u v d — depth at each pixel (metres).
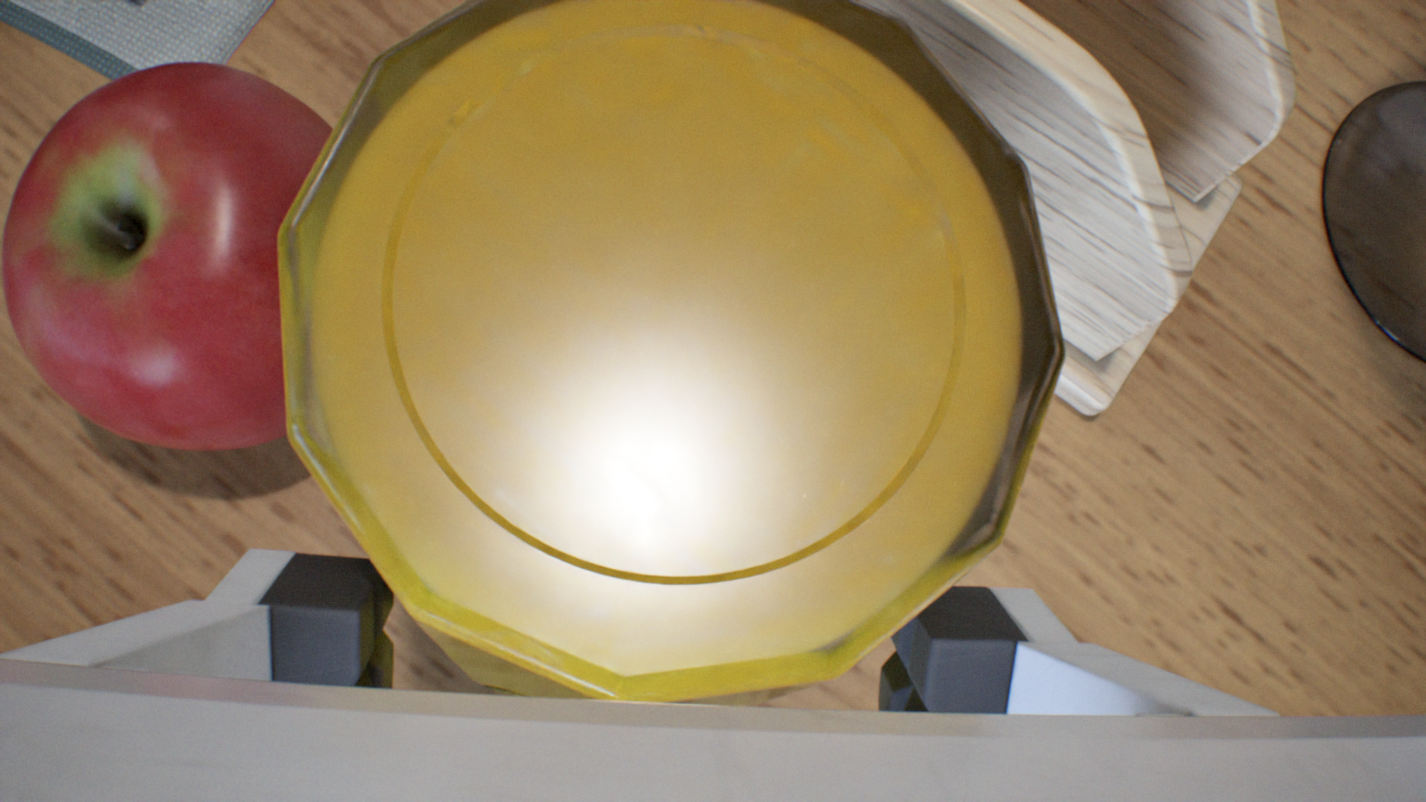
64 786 0.059
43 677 0.071
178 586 0.234
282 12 0.264
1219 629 0.253
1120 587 0.253
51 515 0.235
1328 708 0.251
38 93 0.255
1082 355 0.252
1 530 0.233
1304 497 0.261
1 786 0.058
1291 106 0.225
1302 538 0.259
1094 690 0.104
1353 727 0.077
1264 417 0.265
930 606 0.119
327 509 0.241
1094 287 0.227
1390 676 0.254
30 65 0.256
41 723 0.065
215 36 0.261
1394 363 0.271
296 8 0.265
